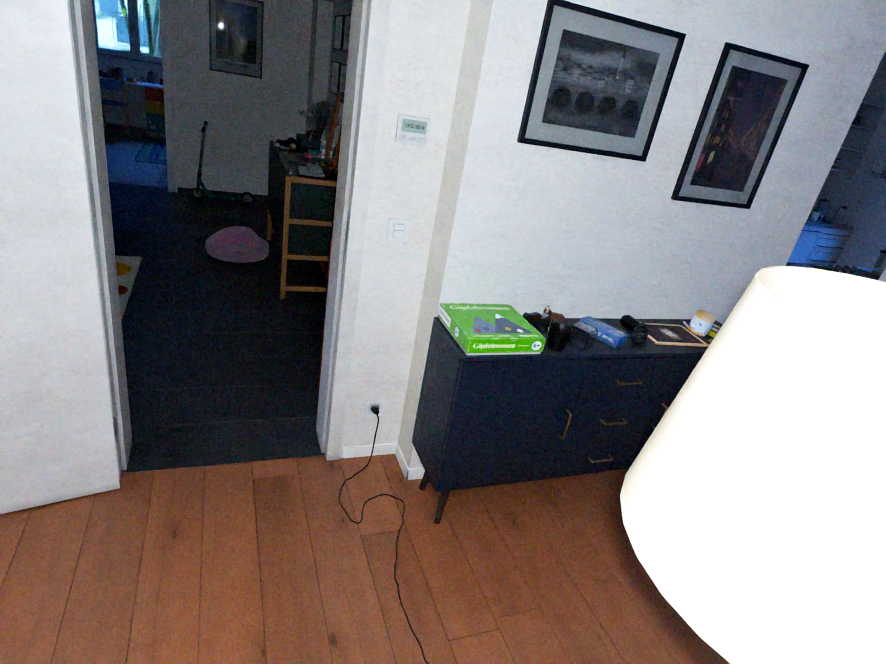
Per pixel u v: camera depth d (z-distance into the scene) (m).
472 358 1.867
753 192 2.383
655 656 1.905
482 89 1.794
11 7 1.382
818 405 0.390
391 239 2.123
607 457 2.380
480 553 2.179
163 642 1.653
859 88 2.344
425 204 2.112
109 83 7.743
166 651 1.631
